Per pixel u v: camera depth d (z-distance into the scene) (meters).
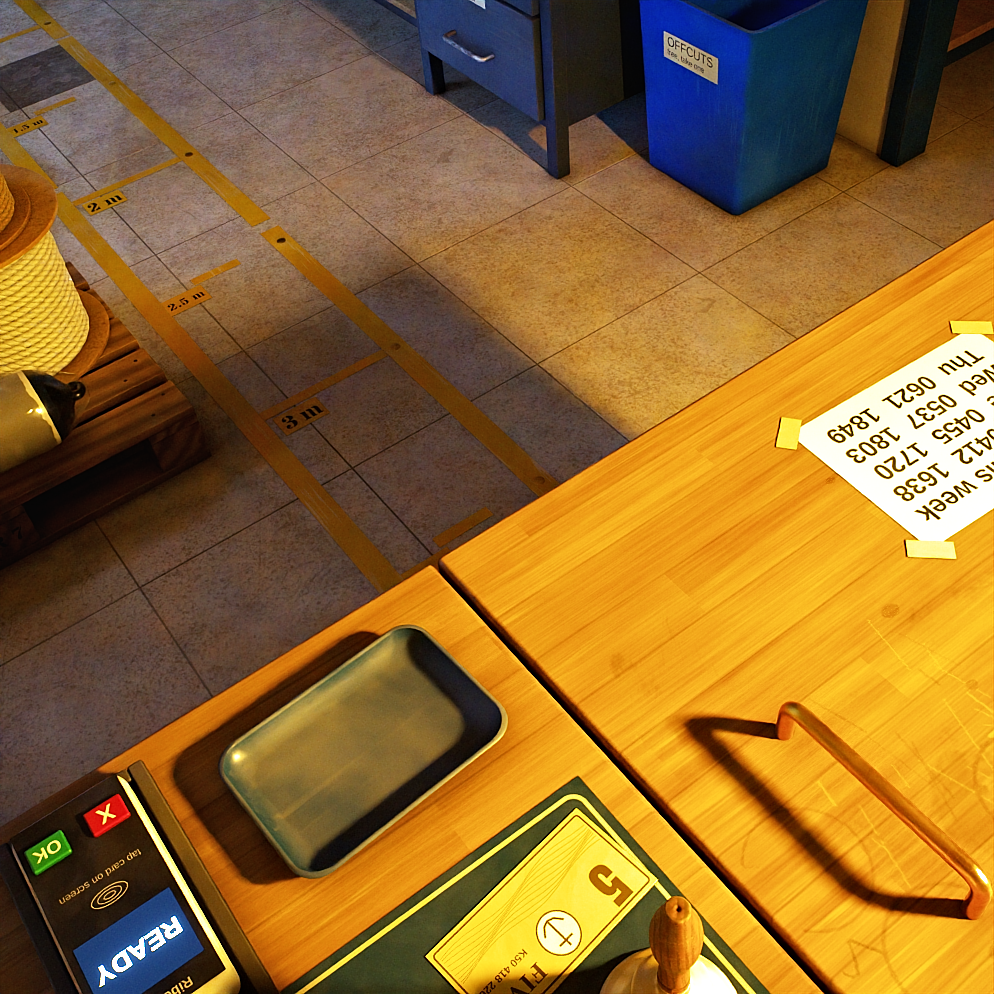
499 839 0.725
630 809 0.732
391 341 2.459
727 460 0.921
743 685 0.785
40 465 2.097
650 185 2.763
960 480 0.888
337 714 0.790
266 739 0.776
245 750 0.770
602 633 0.821
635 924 0.683
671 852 0.711
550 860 0.712
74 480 2.259
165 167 2.980
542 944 0.679
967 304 1.021
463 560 0.875
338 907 0.704
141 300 2.620
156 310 2.591
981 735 0.747
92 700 1.918
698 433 0.943
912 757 0.740
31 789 1.817
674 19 2.454
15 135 3.145
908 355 0.984
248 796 0.747
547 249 2.630
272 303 2.577
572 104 2.703
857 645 0.799
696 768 0.747
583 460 2.190
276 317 2.543
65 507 2.186
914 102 2.615
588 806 0.735
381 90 3.155
